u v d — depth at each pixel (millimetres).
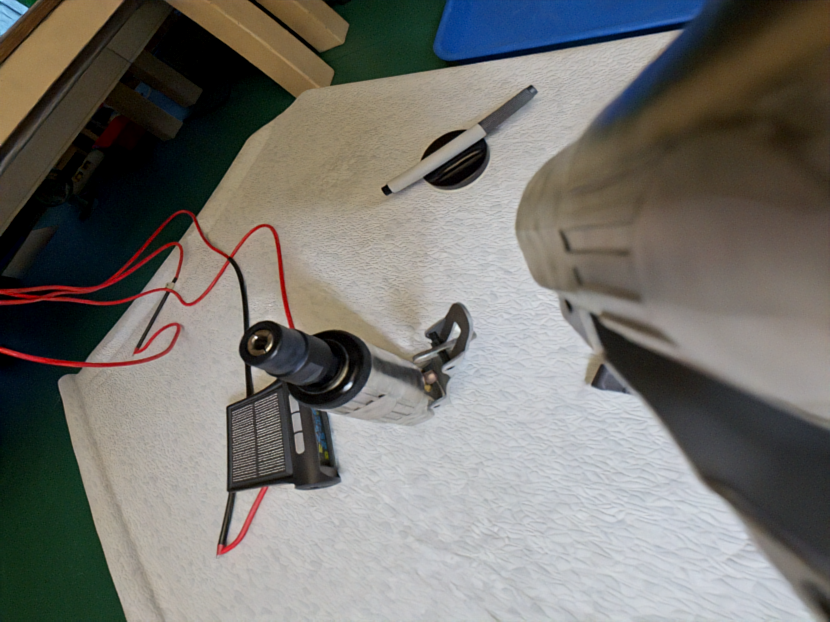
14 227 5452
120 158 1119
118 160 1121
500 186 173
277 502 134
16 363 651
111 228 794
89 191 1086
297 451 141
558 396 69
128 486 220
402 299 188
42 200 988
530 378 87
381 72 401
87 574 169
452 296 159
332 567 75
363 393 103
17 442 430
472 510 58
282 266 300
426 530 64
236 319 299
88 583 158
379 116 320
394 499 91
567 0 194
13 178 539
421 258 196
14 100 356
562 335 87
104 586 149
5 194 531
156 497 193
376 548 72
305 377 110
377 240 238
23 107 356
